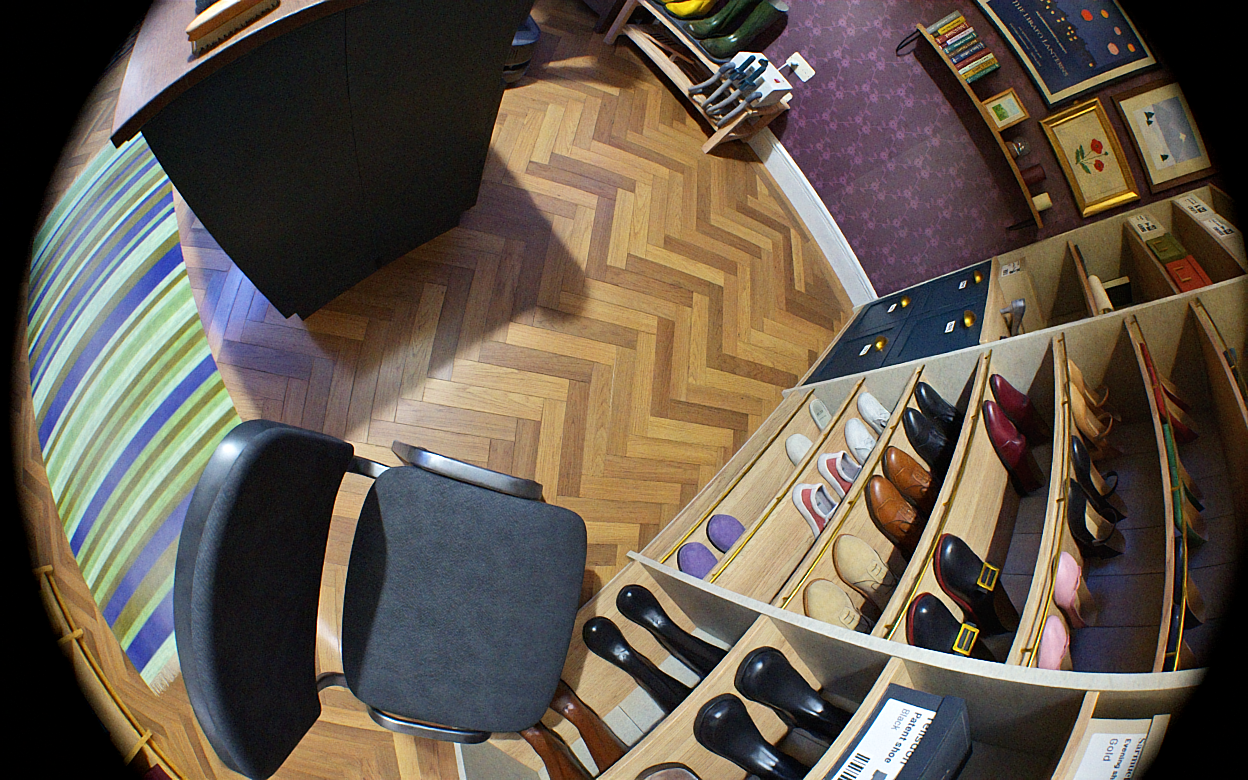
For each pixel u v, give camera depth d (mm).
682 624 1184
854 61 1159
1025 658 285
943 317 1187
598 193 1370
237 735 164
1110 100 382
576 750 924
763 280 1675
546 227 1263
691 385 1426
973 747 356
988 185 1088
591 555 1183
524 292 1204
